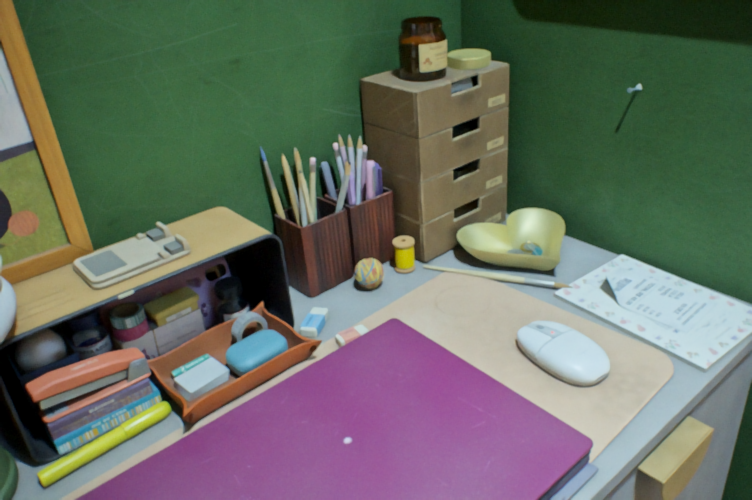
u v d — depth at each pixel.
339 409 0.588
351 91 0.841
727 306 0.743
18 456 0.609
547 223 0.917
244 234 0.687
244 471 0.531
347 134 0.860
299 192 0.786
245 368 0.666
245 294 0.816
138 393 0.639
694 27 0.691
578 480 0.540
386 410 0.585
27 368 0.623
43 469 0.573
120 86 0.649
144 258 0.633
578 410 0.616
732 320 0.719
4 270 0.612
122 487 0.521
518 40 0.868
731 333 0.699
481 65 0.845
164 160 0.704
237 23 0.709
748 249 0.734
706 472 0.762
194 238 0.685
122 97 0.654
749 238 0.728
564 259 0.867
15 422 0.582
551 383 0.651
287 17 0.747
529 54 0.862
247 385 0.655
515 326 0.738
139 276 0.621
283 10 0.741
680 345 0.686
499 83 0.860
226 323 0.727
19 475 0.588
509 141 0.943
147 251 0.646
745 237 0.731
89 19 0.611
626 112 0.787
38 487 0.574
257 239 0.675
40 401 0.584
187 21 0.672
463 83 0.839
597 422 0.601
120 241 0.700
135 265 0.622
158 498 0.511
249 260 0.773
